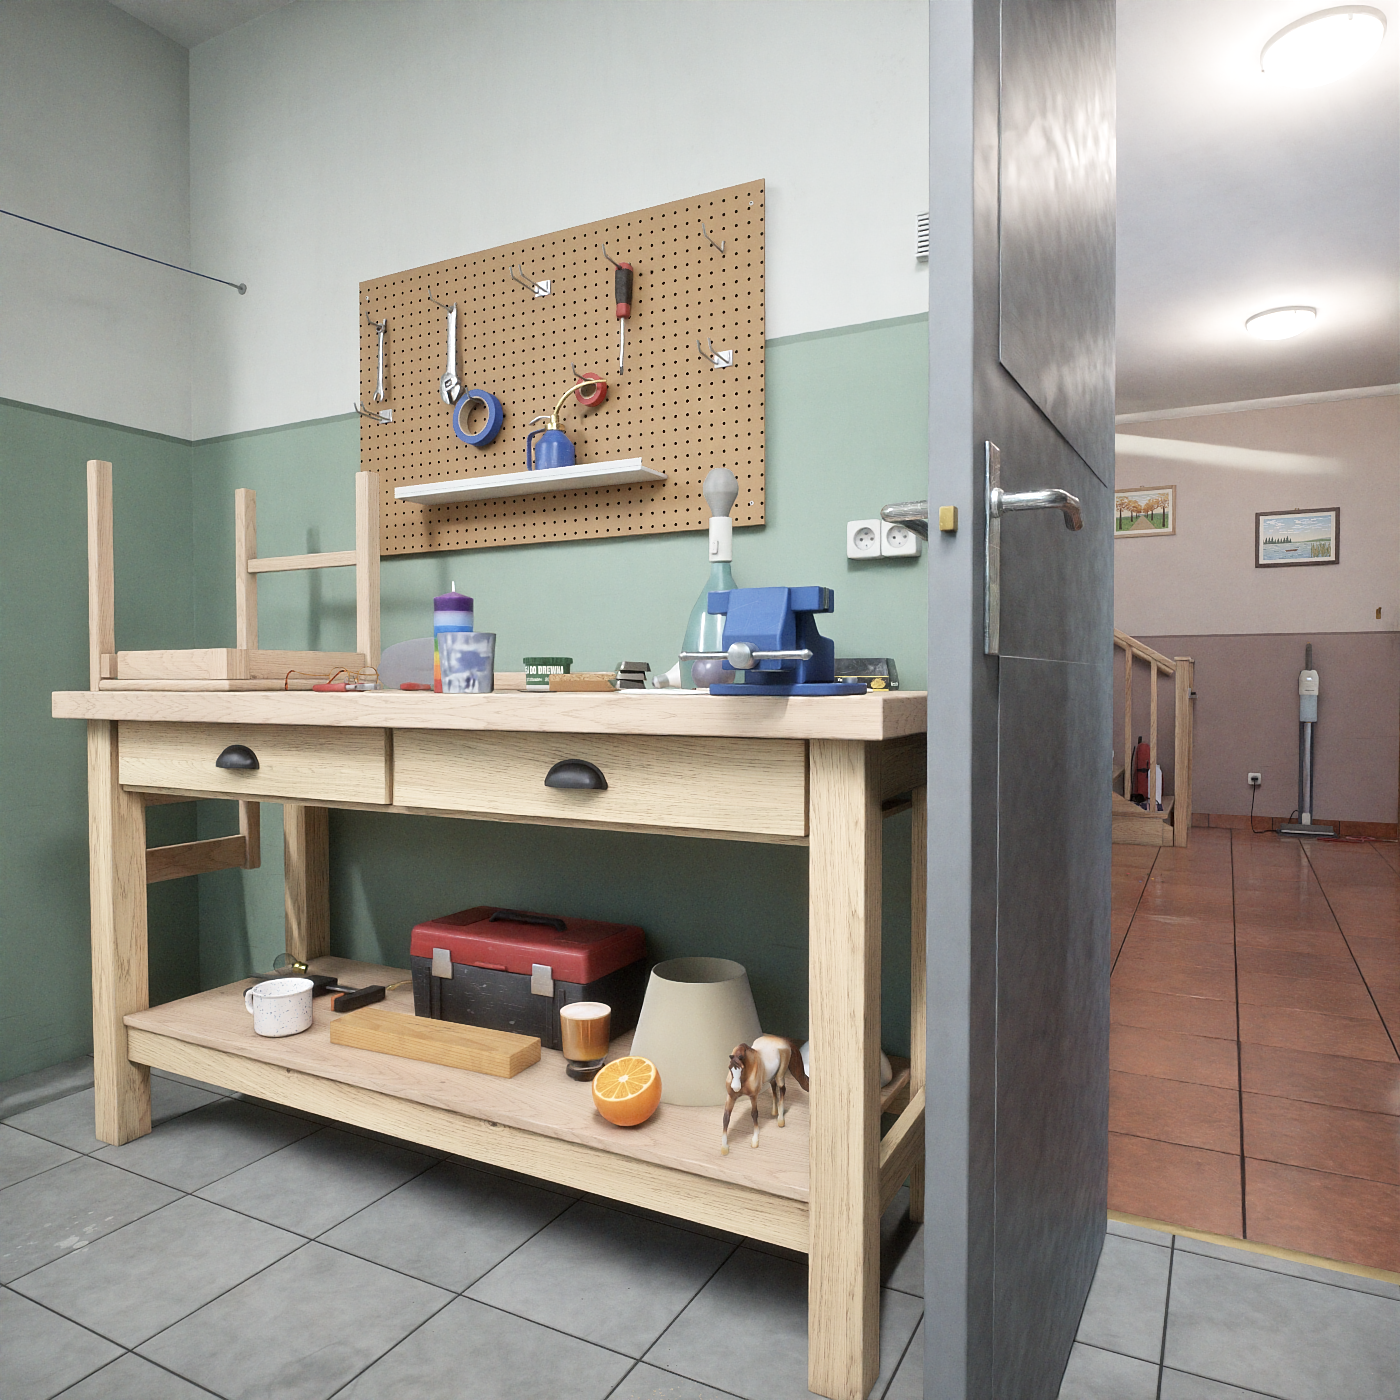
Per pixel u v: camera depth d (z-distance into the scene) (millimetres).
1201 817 5999
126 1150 1870
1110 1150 1867
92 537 1955
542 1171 1443
